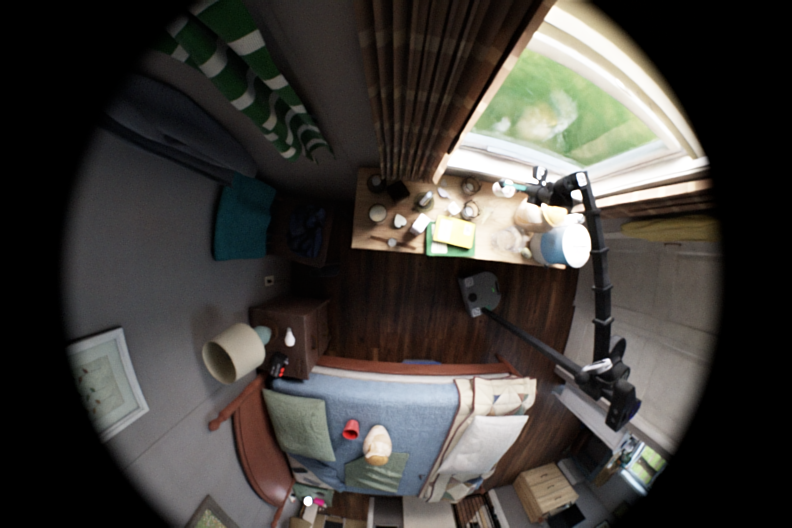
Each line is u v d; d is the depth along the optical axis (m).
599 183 0.613
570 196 0.431
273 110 0.346
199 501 0.360
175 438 0.406
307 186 1.186
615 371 0.401
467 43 0.166
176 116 0.261
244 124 0.460
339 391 1.135
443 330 1.689
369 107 0.448
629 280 1.002
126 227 0.312
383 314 1.675
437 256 1.622
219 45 0.135
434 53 0.193
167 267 0.504
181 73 0.182
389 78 0.270
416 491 1.235
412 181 0.870
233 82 0.199
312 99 0.399
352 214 1.589
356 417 1.123
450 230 0.835
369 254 1.623
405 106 0.340
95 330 0.201
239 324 0.792
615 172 0.499
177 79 0.192
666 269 0.659
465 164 0.716
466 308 1.594
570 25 0.108
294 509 1.205
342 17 0.176
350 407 1.116
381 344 1.705
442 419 1.123
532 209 0.692
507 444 0.929
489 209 0.835
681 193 0.225
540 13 0.084
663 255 0.684
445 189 0.872
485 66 0.203
